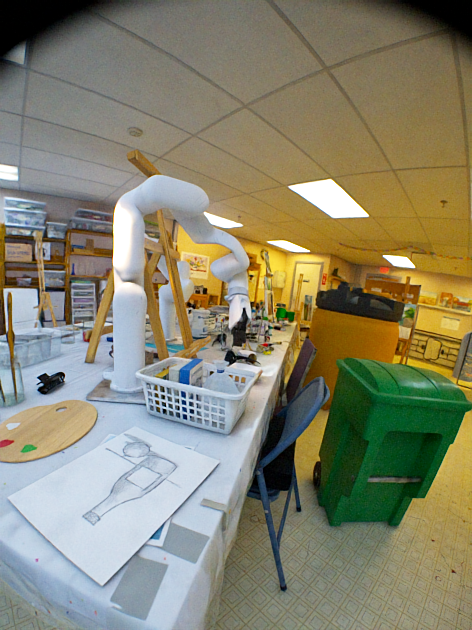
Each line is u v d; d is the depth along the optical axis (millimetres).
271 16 686
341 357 2396
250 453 571
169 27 748
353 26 671
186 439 565
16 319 2964
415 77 851
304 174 2248
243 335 861
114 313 668
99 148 1877
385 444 1068
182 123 1559
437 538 1075
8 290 2820
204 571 288
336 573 915
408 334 3953
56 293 3229
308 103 1236
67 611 215
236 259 841
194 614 240
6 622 508
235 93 1220
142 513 344
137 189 601
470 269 4397
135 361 721
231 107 1358
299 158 1951
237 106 1344
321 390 797
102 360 1008
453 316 5518
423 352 6007
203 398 576
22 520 279
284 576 897
